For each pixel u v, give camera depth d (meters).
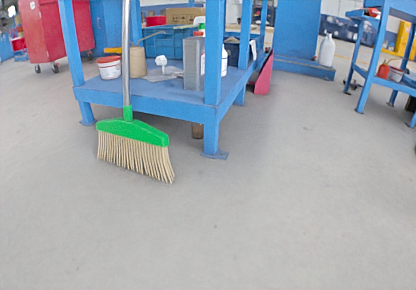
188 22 1.275
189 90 0.723
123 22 0.469
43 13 1.438
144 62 0.846
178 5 9.624
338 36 7.314
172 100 0.653
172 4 9.688
